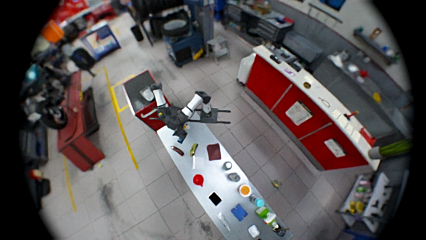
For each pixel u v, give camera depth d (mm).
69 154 1659
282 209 1736
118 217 1629
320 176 1929
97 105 2516
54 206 1549
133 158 2048
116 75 2909
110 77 2886
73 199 1661
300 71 1719
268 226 952
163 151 2116
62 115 1673
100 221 1568
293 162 2047
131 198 1772
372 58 1599
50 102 1458
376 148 919
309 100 1450
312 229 1572
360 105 1894
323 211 1679
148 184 1881
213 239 1571
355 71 1754
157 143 2173
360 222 1358
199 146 1258
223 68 2953
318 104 1267
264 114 2437
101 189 1792
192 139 1287
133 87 1597
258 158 2083
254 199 945
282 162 2050
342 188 1814
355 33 1585
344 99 2140
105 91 2687
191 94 2618
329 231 1529
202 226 1649
